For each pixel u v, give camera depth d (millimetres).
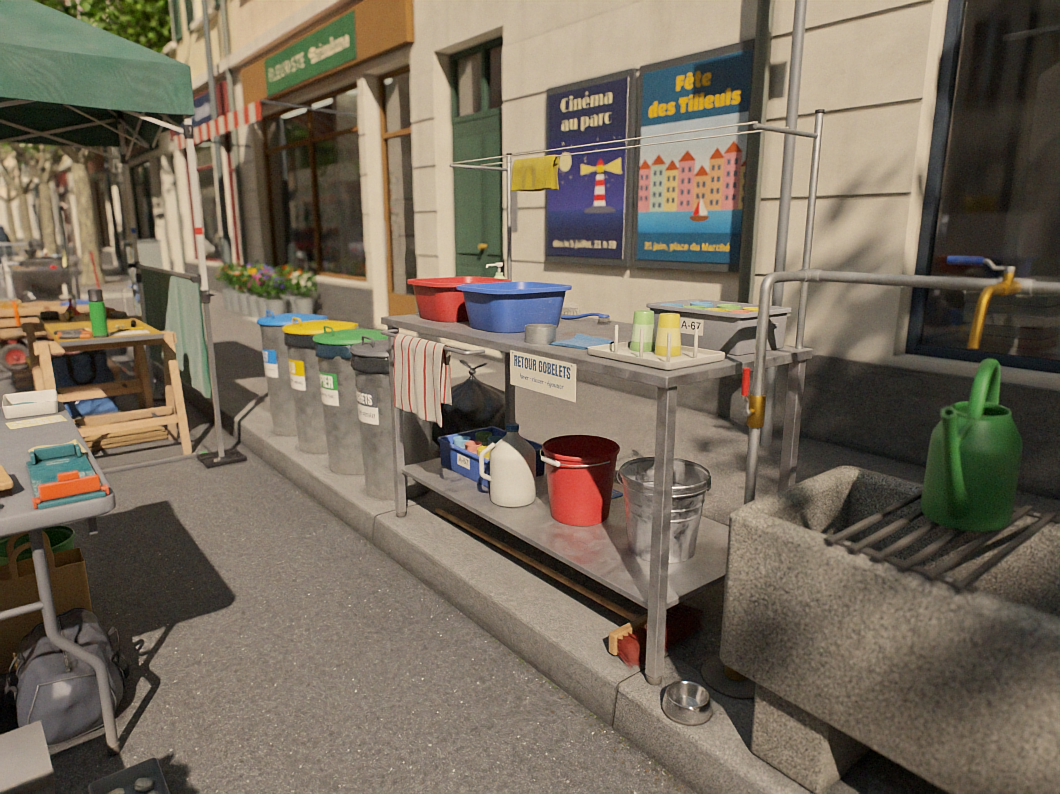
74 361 4986
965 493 1332
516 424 2524
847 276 1696
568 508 2342
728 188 4301
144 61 3474
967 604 1172
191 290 4080
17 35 3282
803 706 1449
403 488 2951
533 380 2059
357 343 3190
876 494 1737
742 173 4210
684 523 2057
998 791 1171
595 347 1962
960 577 1608
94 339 3755
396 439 2888
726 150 4275
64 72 3282
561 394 1966
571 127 5306
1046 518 1459
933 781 1256
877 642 1303
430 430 3218
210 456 4060
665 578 1816
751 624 1525
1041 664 1095
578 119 5236
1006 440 1362
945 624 1201
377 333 3454
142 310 5372
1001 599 1159
